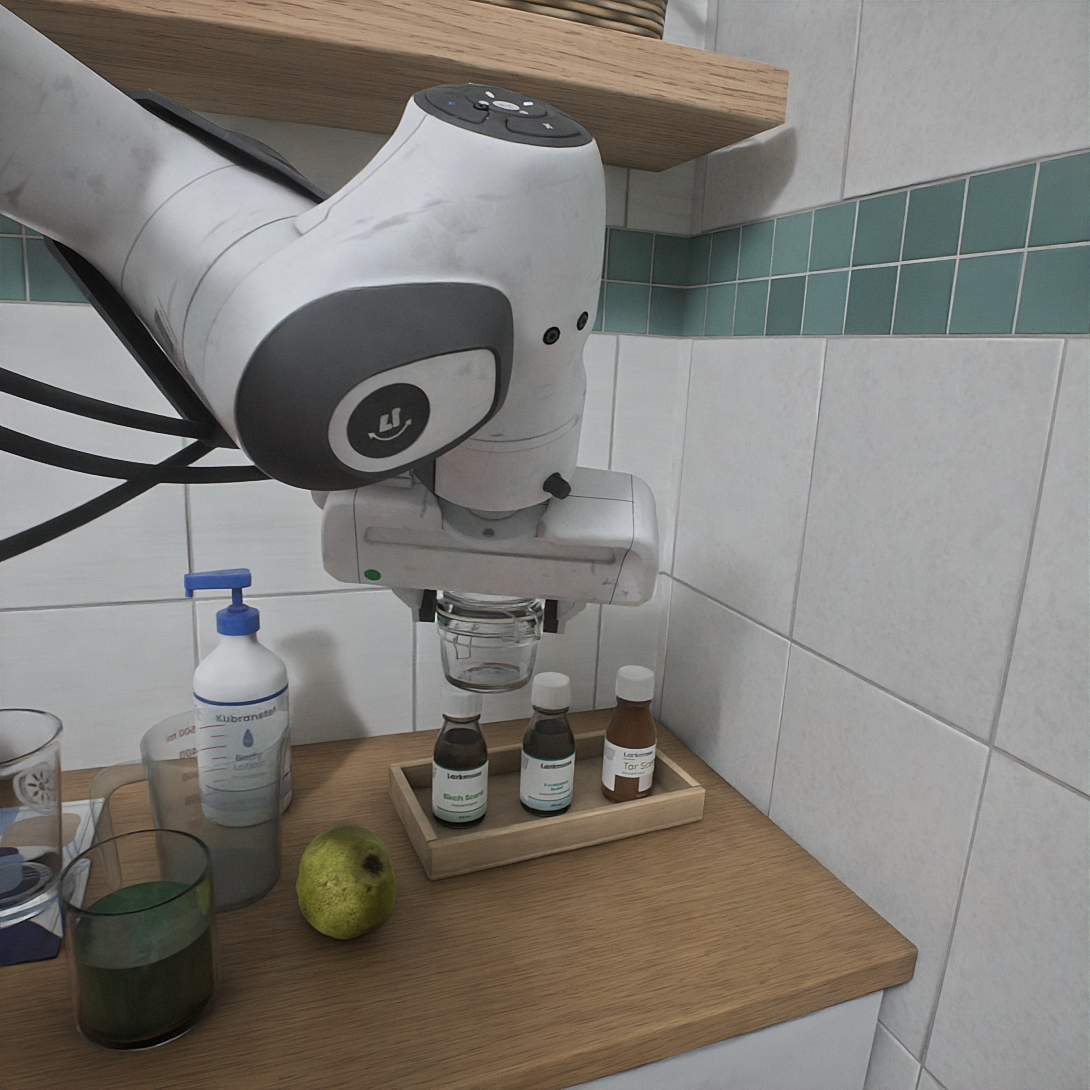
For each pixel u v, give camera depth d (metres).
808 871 0.613
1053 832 0.457
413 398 0.286
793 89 0.644
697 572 0.815
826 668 0.639
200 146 0.312
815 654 0.654
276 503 0.719
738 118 0.587
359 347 0.264
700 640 0.816
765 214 0.687
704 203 0.774
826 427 0.628
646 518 0.445
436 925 0.537
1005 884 0.488
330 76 0.535
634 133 0.641
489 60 0.509
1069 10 0.423
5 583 0.655
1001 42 0.464
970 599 0.507
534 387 0.349
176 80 0.550
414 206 0.274
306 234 0.274
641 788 0.682
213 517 0.703
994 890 0.496
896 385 0.558
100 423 0.654
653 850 0.633
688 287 0.811
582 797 0.697
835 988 0.509
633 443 0.833
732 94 0.573
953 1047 0.527
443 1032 0.449
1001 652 0.487
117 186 0.297
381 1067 0.424
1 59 0.244
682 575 0.843
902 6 0.533
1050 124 0.439
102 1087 0.399
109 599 0.687
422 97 0.288
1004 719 0.486
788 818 0.690
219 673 0.608
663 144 0.669
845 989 0.513
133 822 0.633
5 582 0.654
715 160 0.753
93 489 0.663
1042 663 0.461
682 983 0.494
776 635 0.700
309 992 0.473
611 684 0.892
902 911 0.569
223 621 0.612
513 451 0.368
